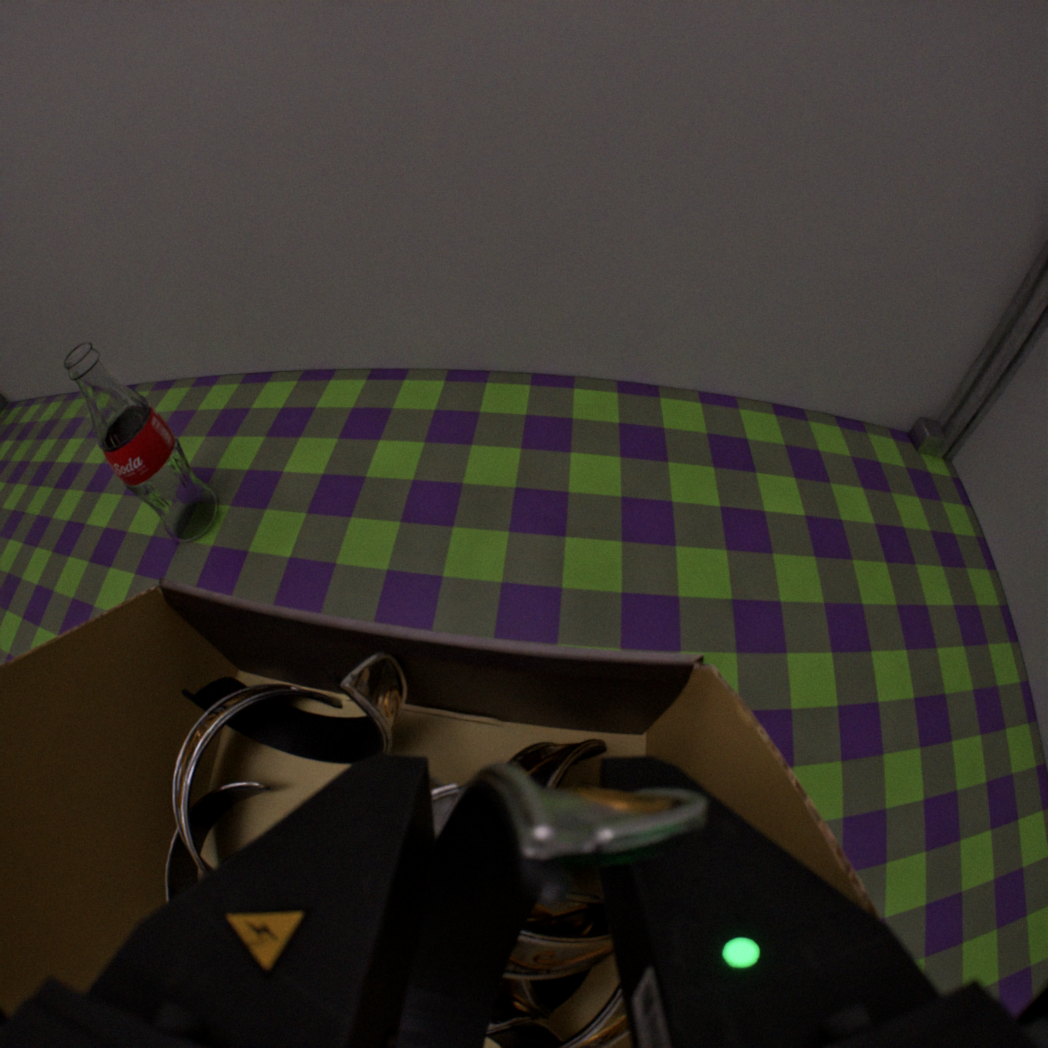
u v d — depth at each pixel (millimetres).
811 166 217
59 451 387
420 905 70
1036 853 152
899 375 336
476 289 347
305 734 227
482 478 346
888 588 289
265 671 244
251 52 175
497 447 363
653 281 322
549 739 241
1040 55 90
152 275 323
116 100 177
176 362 417
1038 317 210
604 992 156
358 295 355
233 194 268
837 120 183
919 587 288
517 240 308
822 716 242
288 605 289
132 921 127
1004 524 285
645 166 248
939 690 240
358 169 262
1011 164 151
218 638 215
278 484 346
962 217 200
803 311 314
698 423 380
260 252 316
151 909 141
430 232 306
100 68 153
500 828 79
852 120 179
